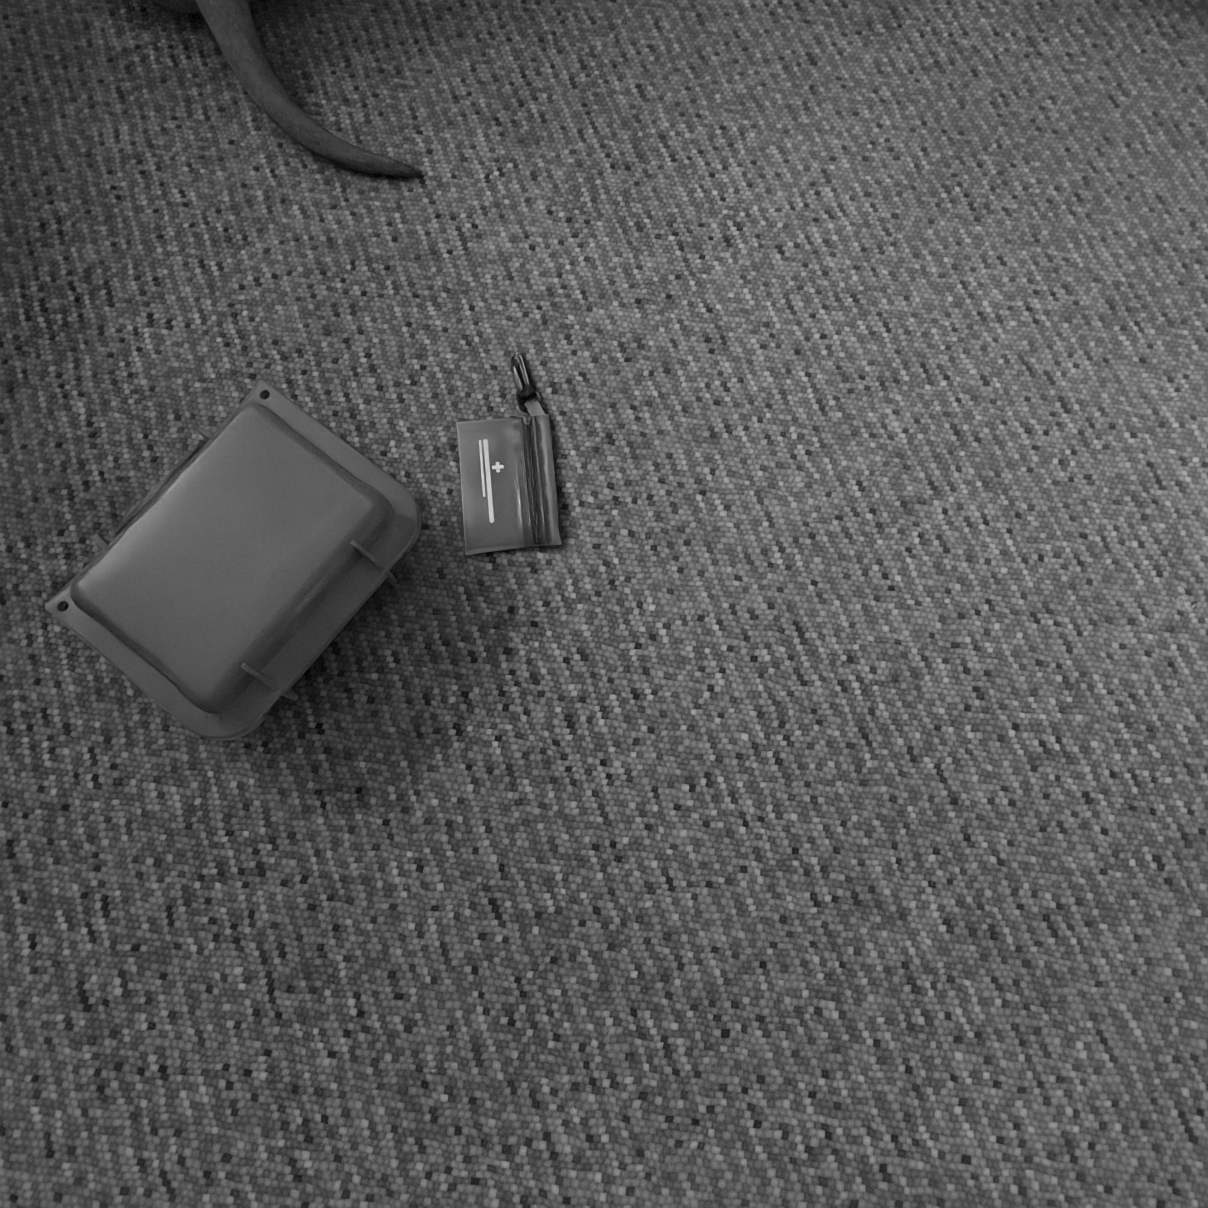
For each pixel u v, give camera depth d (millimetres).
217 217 904
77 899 735
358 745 770
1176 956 733
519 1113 698
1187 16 984
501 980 723
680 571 813
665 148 931
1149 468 844
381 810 756
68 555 811
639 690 785
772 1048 712
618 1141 694
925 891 744
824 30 973
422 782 762
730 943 732
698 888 742
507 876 743
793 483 836
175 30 964
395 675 786
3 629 793
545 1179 686
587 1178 687
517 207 911
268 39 962
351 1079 703
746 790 763
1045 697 787
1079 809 762
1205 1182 691
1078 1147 696
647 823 755
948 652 796
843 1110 701
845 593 809
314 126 902
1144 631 803
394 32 966
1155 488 839
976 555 820
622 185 919
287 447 723
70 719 773
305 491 713
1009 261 901
